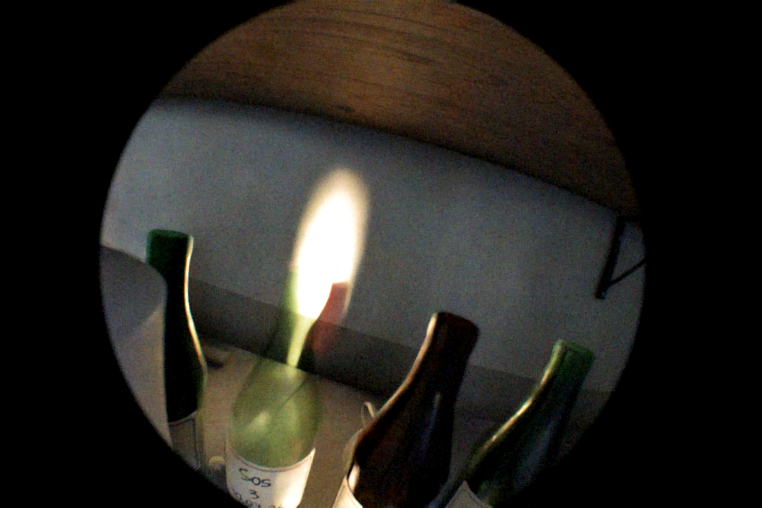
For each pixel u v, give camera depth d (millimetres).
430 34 146
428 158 357
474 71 171
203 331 422
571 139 210
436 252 374
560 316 373
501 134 255
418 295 385
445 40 148
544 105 179
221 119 370
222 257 401
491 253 368
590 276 361
